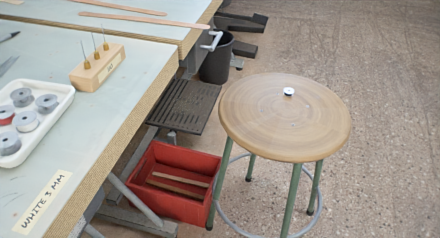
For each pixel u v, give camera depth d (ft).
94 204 1.658
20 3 2.018
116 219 3.557
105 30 1.805
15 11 1.938
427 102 5.564
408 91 5.783
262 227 3.726
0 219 0.919
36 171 1.052
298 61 6.388
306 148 2.363
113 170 4.263
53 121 1.194
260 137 2.432
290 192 2.662
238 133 2.455
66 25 1.850
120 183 3.187
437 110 5.410
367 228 3.747
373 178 4.296
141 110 1.389
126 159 4.409
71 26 1.846
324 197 4.054
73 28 1.852
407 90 5.805
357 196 4.077
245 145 2.393
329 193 4.100
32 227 0.904
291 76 3.036
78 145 1.143
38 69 1.483
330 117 2.626
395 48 6.940
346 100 5.522
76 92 1.364
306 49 6.748
